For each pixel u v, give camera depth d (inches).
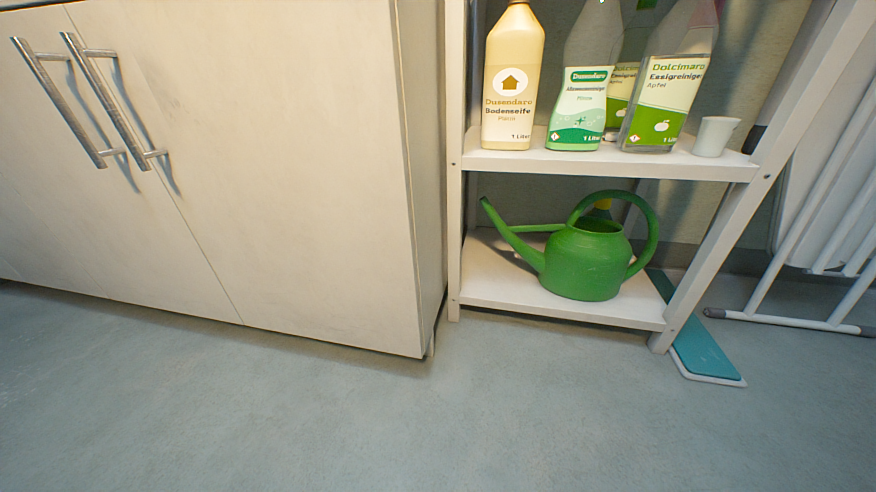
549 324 29.82
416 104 14.86
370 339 22.61
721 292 33.31
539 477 18.58
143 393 24.30
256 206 17.82
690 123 29.14
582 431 20.89
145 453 20.33
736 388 23.33
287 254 19.53
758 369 24.73
